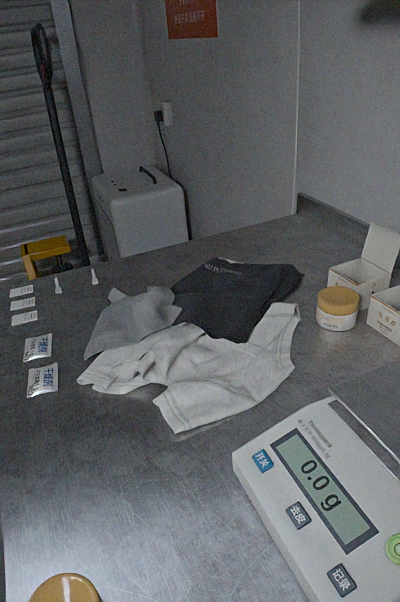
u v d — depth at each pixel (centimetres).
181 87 152.3
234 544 38.4
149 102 189.1
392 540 31.8
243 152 122.7
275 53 95.3
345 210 88.6
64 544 39.5
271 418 50.2
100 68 176.0
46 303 76.3
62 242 167.9
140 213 163.1
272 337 62.2
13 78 162.9
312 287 73.4
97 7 164.4
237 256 85.6
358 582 30.6
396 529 32.3
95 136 188.5
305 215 98.1
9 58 158.9
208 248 89.8
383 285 65.9
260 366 57.4
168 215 168.0
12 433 51.5
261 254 85.4
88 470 46.3
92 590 31.7
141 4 165.9
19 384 58.8
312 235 90.7
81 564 37.8
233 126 124.0
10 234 191.6
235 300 67.8
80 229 168.4
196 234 181.8
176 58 149.0
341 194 88.4
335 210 88.2
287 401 52.2
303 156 96.9
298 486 37.6
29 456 48.4
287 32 89.0
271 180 112.5
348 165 84.0
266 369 56.8
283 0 86.8
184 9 131.0
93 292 78.2
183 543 38.8
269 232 93.9
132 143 196.1
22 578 36.9
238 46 108.9
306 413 42.7
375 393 41.9
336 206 90.9
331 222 90.0
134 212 162.0
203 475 44.6
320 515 35.2
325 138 88.2
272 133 106.0
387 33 66.0
